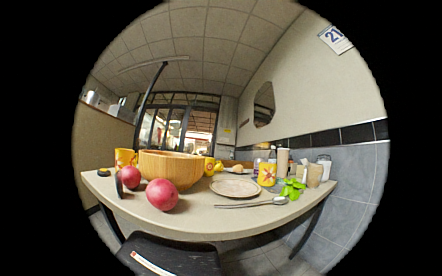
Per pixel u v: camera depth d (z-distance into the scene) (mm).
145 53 639
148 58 805
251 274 180
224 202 208
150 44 501
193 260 131
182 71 1524
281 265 202
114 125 496
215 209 171
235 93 2493
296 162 647
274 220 131
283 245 419
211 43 890
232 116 2651
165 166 175
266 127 1181
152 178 163
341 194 212
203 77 1826
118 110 538
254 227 119
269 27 462
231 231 109
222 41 858
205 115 4755
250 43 860
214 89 2345
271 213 156
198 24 459
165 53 877
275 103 990
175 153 385
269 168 340
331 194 282
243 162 1090
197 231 96
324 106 387
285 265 188
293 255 235
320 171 239
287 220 138
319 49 214
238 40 825
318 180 240
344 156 249
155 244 132
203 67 1491
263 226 122
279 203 180
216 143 2483
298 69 545
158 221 86
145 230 361
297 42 388
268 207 183
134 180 135
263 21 380
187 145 11877
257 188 287
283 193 238
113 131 493
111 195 62
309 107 527
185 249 174
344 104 224
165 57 978
